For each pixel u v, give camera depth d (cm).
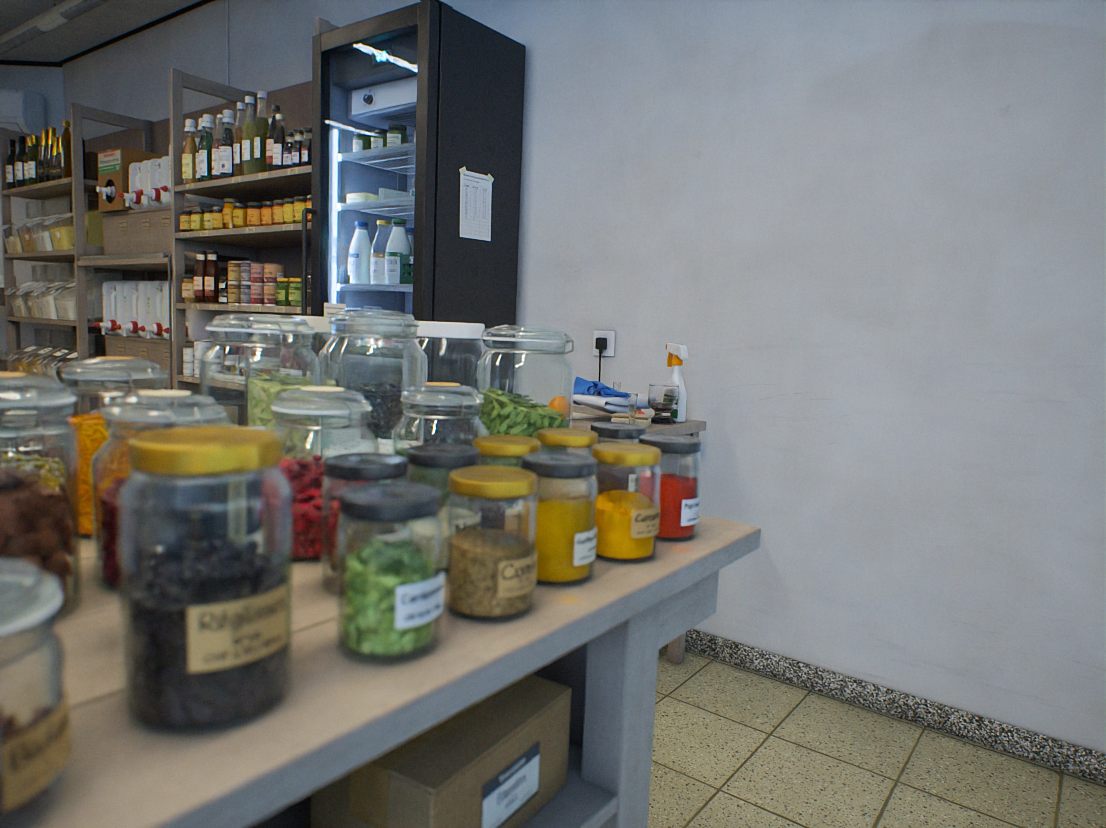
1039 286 175.7
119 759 39.9
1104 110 166.3
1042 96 172.9
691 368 230.9
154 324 364.8
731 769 173.1
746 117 215.3
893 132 192.3
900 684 200.2
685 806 158.9
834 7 198.9
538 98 259.1
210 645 41.7
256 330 81.5
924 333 191.1
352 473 63.1
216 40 376.4
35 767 34.3
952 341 187.4
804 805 161.0
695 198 226.4
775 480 217.2
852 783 169.7
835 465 206.7
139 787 37.6
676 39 226.7
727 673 222.0
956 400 187.7
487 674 53.5
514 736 69.8
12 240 440.8
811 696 210.0
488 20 270.1
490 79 245.9
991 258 181.2
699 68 222.9
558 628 60.1
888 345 196.4
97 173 406.7
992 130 179.3
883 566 200.8
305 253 259.3
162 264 347.3
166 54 406.4
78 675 48.7
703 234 225.6
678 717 195.4
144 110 425.0
